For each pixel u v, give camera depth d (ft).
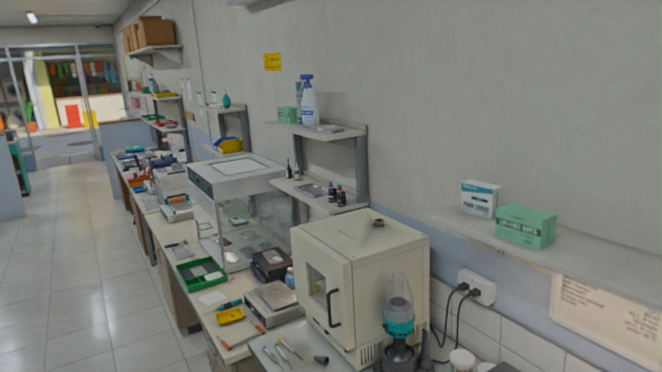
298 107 6.562
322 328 5.203
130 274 13.530
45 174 27.886
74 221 18.691
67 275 13.726
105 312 11.483
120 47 28.017
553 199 3.651
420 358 4.511
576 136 3.379
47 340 10.432
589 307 3.531
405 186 5.338
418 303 4.862
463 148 4.406
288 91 7.687
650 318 3.141
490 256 4.371
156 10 16.116
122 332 10.563
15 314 11.664
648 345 3.189
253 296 6.414
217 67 11.000
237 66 9.711
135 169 15.822
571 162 3.454
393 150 5.407
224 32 10.029
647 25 2.833
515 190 3.962
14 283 13.415
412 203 5.283
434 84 4.585
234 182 7.262
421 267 4.765
